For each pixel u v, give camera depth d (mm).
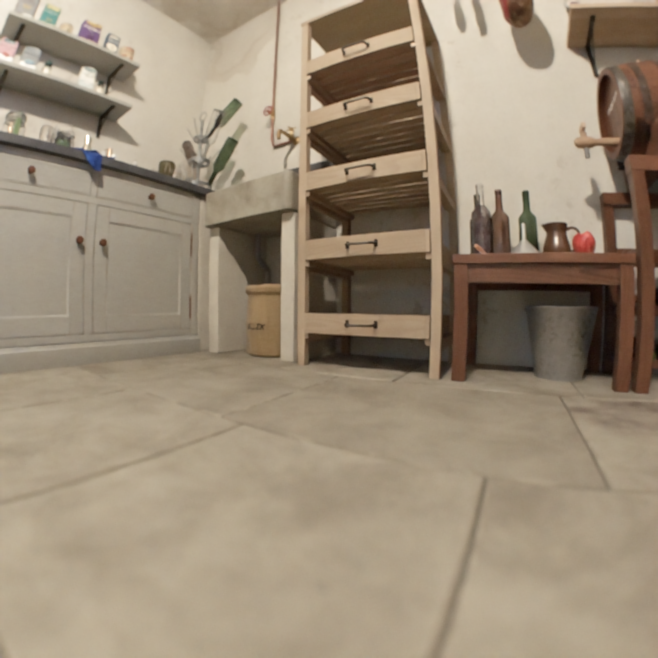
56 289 1095
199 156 1890
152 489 371
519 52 1128
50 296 1076
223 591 221
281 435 585
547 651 135
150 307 1473
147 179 1395
